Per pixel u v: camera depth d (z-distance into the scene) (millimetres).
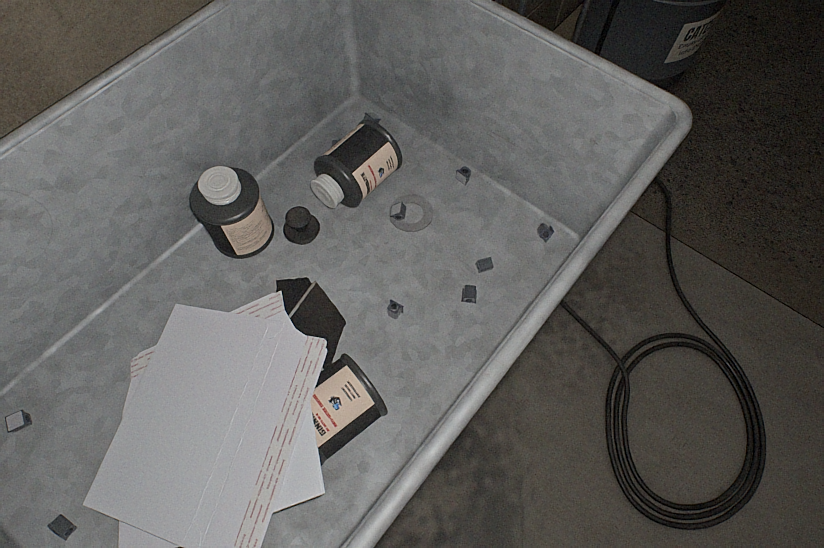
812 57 1881
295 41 753
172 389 653
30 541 606
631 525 1190
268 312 658
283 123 824
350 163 749
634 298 1444
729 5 2002
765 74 1839
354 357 711
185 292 750
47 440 656
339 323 718
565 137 693
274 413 591
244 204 697
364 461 651
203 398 632
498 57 677
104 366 700
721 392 1330
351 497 632
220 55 669
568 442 1269
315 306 729
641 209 1576
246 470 572
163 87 631
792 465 1253
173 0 705
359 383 607
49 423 666
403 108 868
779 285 1468
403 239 795
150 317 732
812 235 1544
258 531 536
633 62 1682
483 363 708
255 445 581
